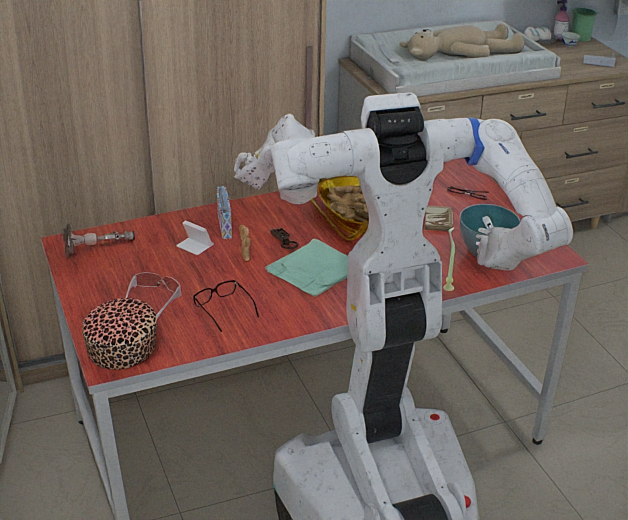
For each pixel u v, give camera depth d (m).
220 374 3.527
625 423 3.338
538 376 3.556
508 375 3.559
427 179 2.152
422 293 2.295
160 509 2.959
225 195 2.917
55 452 3.150
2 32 2.708
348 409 2.555
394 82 3.560
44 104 2.889
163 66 2.945
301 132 2.565
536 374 3.566
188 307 2.585
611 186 4.277
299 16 3.033
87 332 2.342
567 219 2.026
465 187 3.187
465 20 4.071
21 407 3.331
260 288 2.668
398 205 2.156
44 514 2.913
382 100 2.119
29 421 3.272
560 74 3.863
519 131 3.892
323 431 3.287
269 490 3.047
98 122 2.997
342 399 2.580
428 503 2.410
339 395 2.605
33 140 2.939
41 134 2.939
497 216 2.863
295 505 2.616
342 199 2.975
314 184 2.126
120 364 2.348
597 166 4.171
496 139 2.133
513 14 4.149
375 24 3.914
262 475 3.102
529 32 4.116
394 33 3.895
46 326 3.339
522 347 3.703
